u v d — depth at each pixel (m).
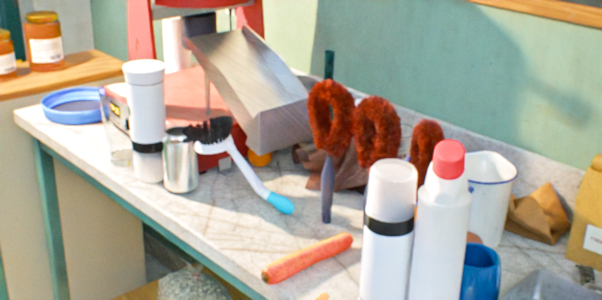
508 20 1.330
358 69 1.649
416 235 0.959
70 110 1.763
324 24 1.694
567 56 1.262
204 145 1.299
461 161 0.901
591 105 1.252
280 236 1.248
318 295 1.091
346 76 1.683
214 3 1.430
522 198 1.246
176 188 1.371
